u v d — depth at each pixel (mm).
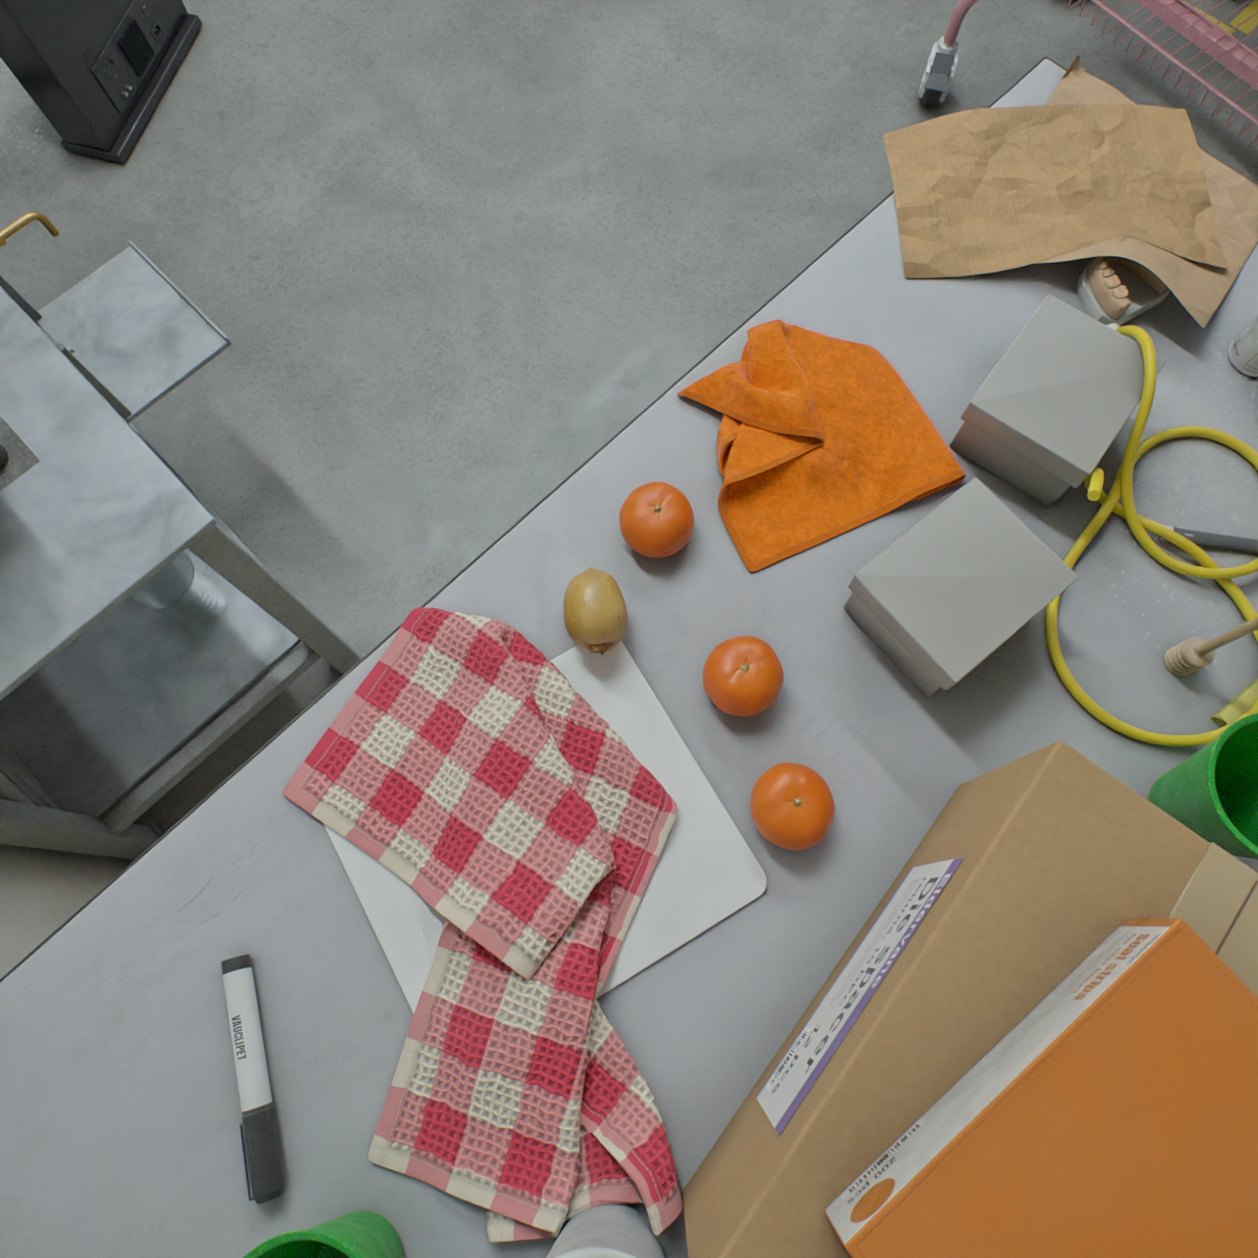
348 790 610
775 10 2037
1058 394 624
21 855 1221
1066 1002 395
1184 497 667
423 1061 558
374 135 1954
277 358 1784
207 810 615
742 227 1852
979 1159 359
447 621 637
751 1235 392
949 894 447
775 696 604
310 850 604
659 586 656
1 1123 558
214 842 608
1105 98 784
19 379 1056
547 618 651
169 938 589
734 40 2012
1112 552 655
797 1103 438
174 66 2009
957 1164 358
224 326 1811
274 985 579
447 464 1700
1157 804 578
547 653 643
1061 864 436
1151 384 615
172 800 1518
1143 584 647
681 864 593
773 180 1887
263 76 2016
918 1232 352
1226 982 376
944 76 1840
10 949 1040
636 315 1792
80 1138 554
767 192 1878
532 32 2036
